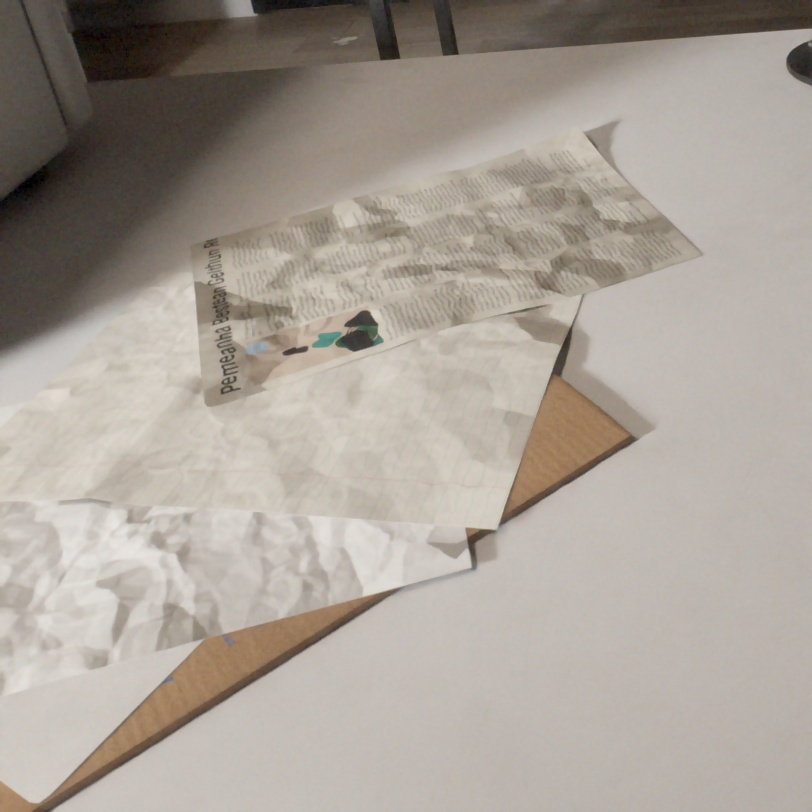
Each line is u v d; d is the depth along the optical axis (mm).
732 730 368
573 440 504
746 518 456
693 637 404
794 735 364
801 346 561
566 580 435
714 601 418
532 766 363
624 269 646
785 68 918
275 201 781
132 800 367
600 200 730
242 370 579
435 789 359
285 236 727
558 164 788
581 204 727
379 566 445
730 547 442
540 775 360
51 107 846
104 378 594
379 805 356
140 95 1019
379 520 468
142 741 382
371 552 452
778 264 635
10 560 466
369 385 555
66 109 876
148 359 607
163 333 632
